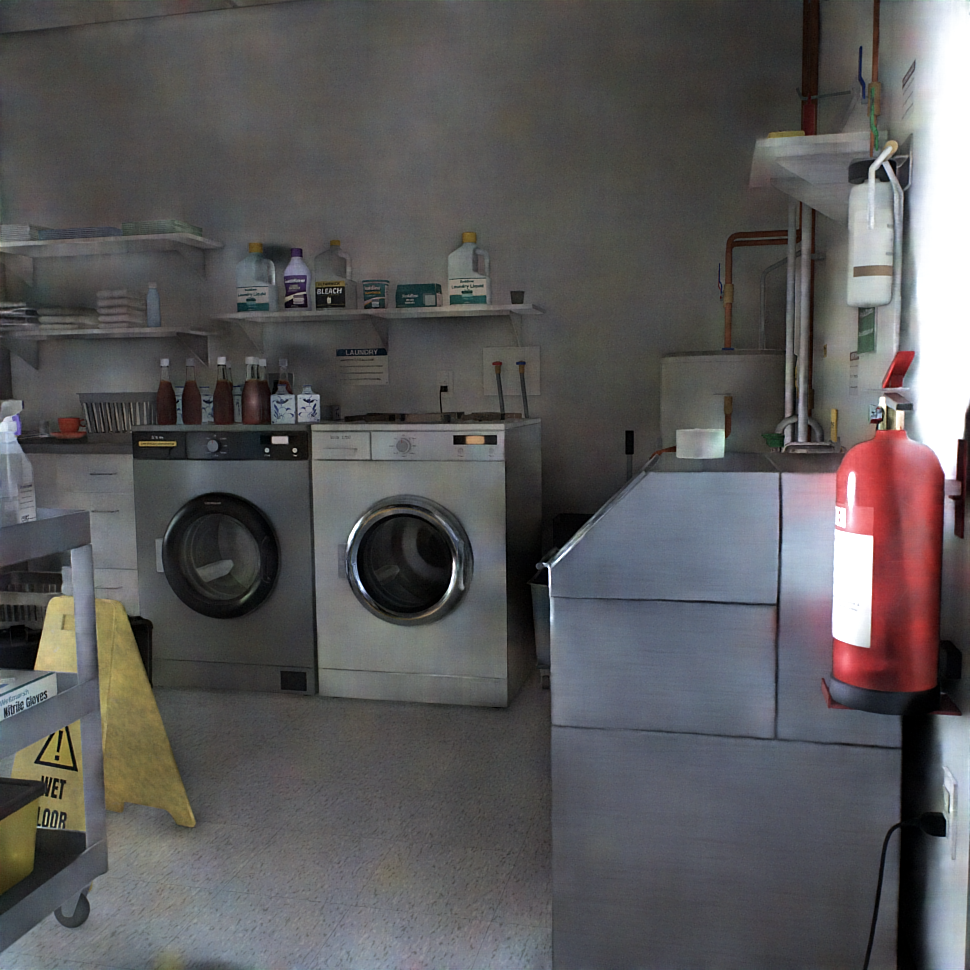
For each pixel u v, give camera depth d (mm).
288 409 3437
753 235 3375
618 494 1670
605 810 1694
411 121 4046
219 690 3578
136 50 4297
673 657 1642
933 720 1545
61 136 4420
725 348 3423
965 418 1370
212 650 3526
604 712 1678
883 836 1591
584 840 1708
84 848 2018
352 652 3401
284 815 2510
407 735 3085
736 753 1633
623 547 1643
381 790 2660
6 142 4487
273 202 4218
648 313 3901
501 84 3948
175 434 3473
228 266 4294
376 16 4038
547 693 3496
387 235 4116
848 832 1603
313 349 4240
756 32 3710
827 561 1570
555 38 3882
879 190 1777
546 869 2210
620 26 3821
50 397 4561
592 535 1653
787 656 1599
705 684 1634
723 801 1645
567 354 3990
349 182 4132
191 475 3479
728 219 3797
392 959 1866
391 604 3326
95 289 4454
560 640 1683
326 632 3417
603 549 1651
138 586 3571
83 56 4358
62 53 4380
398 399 4174
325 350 4228
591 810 1700
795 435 3817
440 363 4116
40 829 2038
